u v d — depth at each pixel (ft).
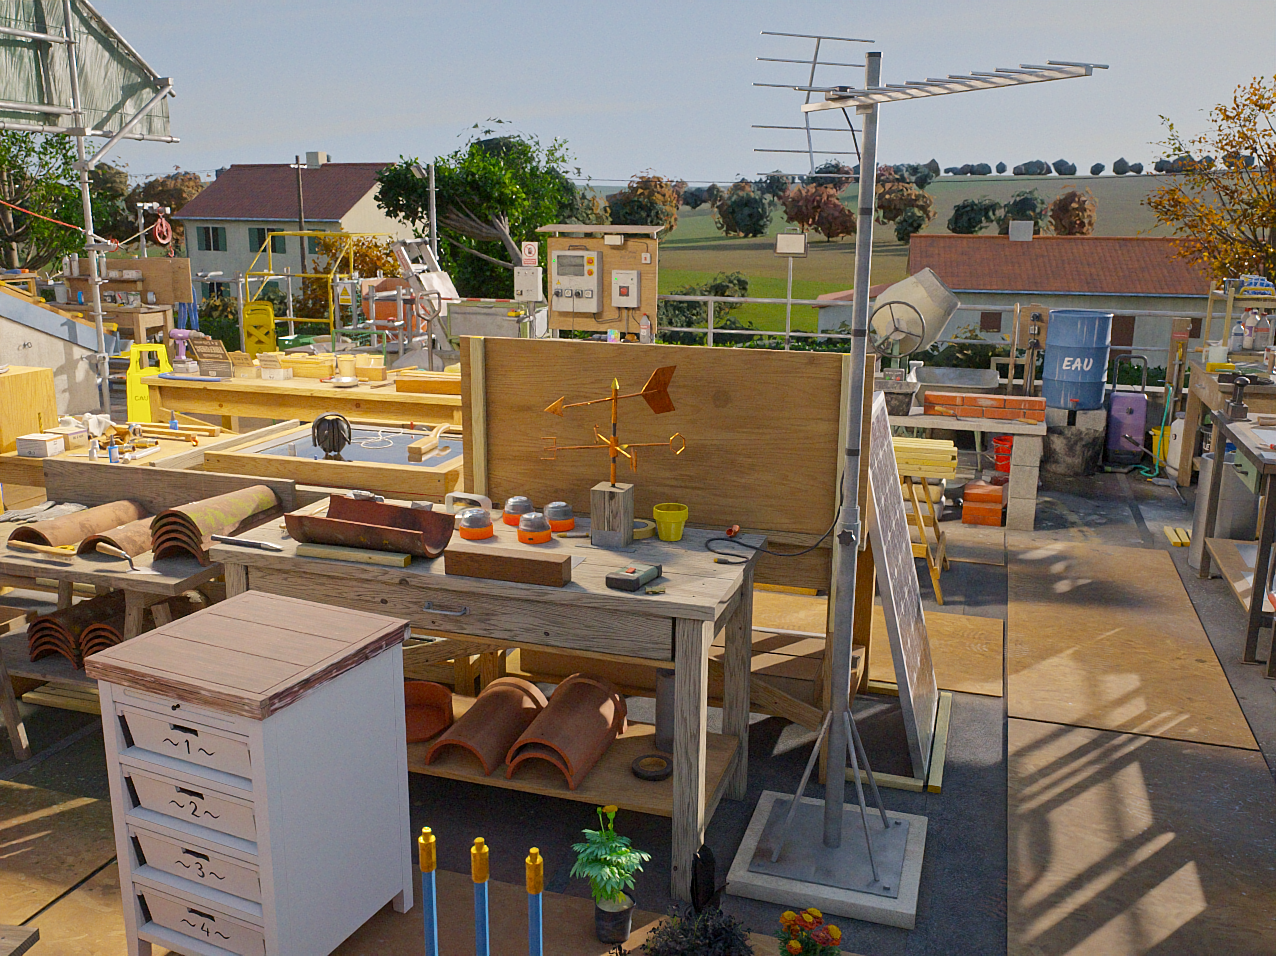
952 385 25.602
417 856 10.545
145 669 8.157
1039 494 24.120
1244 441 15.888
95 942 9.233
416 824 11.088
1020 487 21.220
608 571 10.012
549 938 9.332
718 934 8.136
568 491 12.043
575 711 10.865
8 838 10.727
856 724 13.311
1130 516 22.450
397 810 9.367
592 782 10.478
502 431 12.129
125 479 13.314
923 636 13.483
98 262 35.954
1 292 26.373
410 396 19.175
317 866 8.485
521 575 9.669
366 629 8.959
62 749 12.534
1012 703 13.841
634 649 9.520
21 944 6.924
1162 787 11.857
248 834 8.188
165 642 8.659
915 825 10.838
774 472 11.296
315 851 8.445
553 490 12.095
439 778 11.980
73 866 10.285
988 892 10.064
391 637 8.956
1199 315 27.660
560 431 11.919
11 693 12.197
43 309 27.569
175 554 11.783
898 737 12.993
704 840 10.849
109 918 9.544
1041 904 9.844
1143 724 13.306
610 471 11.843
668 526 10.850
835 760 10.194
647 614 9.411
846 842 10.499
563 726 10.576
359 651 8.593
